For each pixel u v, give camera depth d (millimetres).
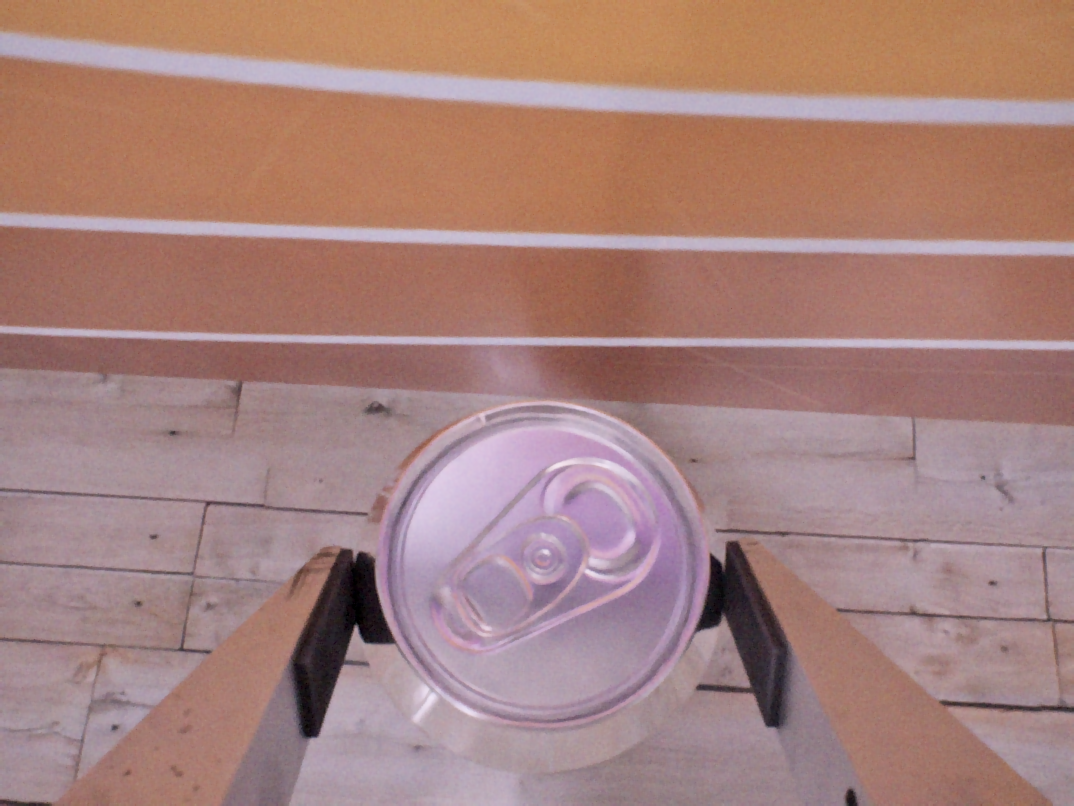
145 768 97
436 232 230
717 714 336
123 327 319
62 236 247
